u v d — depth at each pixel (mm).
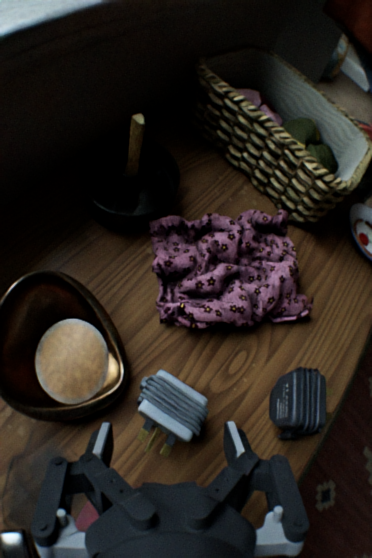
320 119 435
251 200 409
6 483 212
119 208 345
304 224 399
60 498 127
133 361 288
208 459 264
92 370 269
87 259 320
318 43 789
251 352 318
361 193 1344
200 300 313
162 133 426
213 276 305
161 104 476
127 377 263
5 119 268
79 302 282
